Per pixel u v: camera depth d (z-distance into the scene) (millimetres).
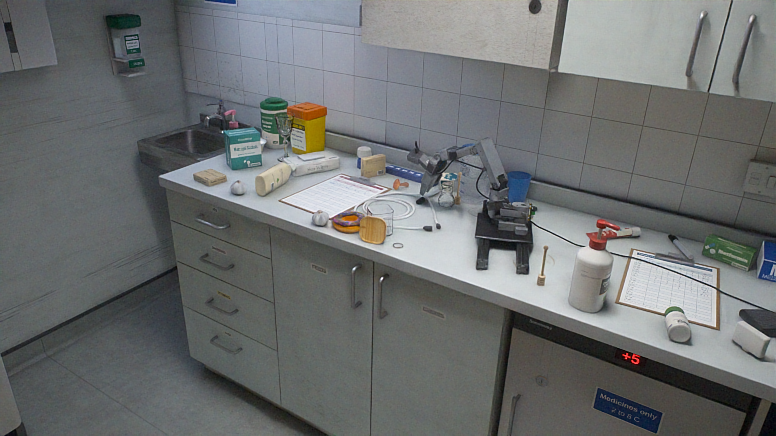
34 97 2239
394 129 2220
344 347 1866
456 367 1635
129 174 2672
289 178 2077
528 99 1895
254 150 2140
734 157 1631
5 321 2366
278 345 2055
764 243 1600
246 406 2311
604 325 1333
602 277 1333
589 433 1513
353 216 1757
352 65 2223
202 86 2724
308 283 1853
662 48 1351
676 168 1723
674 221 1744
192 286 2224
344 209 1845
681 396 1339
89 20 2340
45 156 2331
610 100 1758
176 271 3054
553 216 1856
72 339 2639
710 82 1331
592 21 1413
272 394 2183
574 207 1900
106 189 2594
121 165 2626
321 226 1742
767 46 1242
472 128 2040
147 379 2433
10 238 2298
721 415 1303
